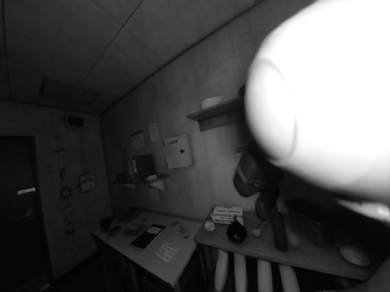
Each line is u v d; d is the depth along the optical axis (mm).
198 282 813
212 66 876
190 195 1028
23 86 960
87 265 1370
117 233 959
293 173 60
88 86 1174
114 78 1149
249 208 785
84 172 1579
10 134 1060
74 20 605
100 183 1733
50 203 1232
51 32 630
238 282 597
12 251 973
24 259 1023
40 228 1151
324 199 585
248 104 70
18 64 759
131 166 1057
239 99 607
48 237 1162
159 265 611
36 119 1241
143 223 1078
